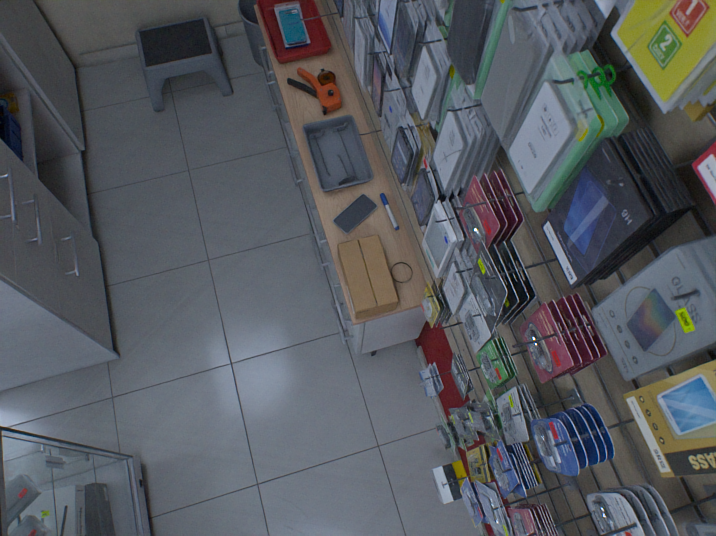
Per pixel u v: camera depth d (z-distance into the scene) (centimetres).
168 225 241.1
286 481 202.2
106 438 206.8
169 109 264.8
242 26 278.3
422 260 171.1
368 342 199.0
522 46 65.4
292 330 224.1
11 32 194.4
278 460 204.9
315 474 203.3
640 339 58.7
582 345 73.4
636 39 46.3
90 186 247.8
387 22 112.1
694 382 50.5
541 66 65.0
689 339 51.5
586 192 59.1
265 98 268.3
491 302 81.1
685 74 42.6
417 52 107.5
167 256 235.5
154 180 249.6
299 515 197.9
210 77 272.6
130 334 222.1
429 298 135.1
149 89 252.8
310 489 201.3
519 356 115.3
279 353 220.3
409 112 126.6
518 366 117.3
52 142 233.0
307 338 223.0
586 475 99.4
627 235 54.3
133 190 247.4
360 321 172.1
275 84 245.0
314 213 224.8
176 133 259.6
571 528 112.4
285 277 232.8
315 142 196.7
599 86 58.5
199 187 248.6
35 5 229.9
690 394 51.4
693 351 51.4
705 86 45.1
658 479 77.7
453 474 148.7
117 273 232.1
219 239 239.0
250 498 199.8
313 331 224.1
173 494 199.8
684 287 50.4
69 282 185.8
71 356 200.8
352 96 205.1
